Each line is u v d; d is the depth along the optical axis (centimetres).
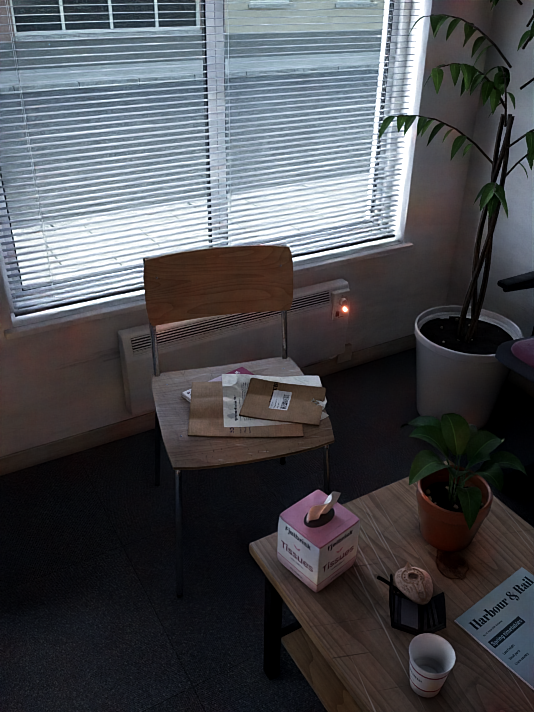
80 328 205.8
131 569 180.9
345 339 256.8
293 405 170.9
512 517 140.9
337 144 228.0
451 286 284.3
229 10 188.6
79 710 145.4
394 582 125.5
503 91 212.4
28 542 189.0
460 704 104.0
